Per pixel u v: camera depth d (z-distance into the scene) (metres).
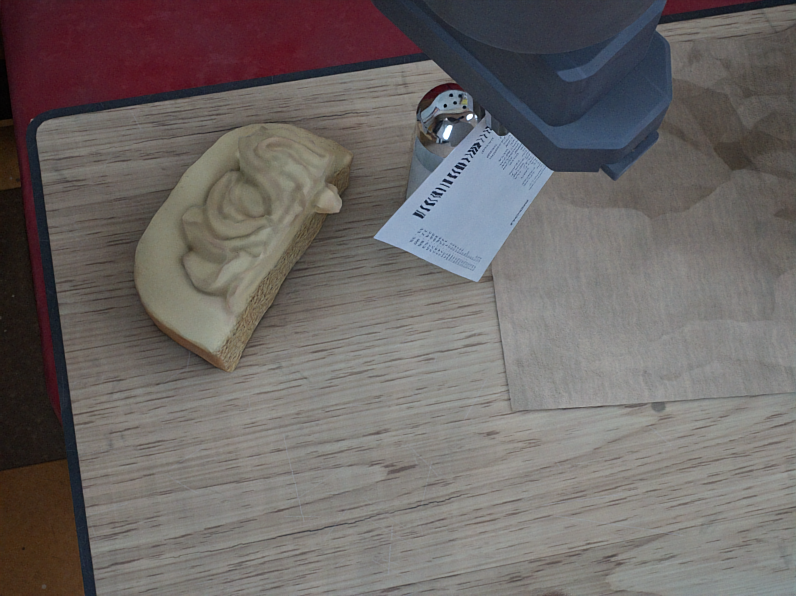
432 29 0.543
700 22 0.842
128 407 0.727
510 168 0.687
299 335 0.748
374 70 0.818
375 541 0.703
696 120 0.812
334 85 0.813
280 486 0.713
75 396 0.728
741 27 0.841
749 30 0.841
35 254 1.101
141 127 0.796
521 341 0.750
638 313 0.760
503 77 0.531
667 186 0.793
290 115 0.804
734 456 0.729
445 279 0.765
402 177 0.790
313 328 0.750
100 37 1.173
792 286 0.770
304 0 1.196
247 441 0.722
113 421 0.724
